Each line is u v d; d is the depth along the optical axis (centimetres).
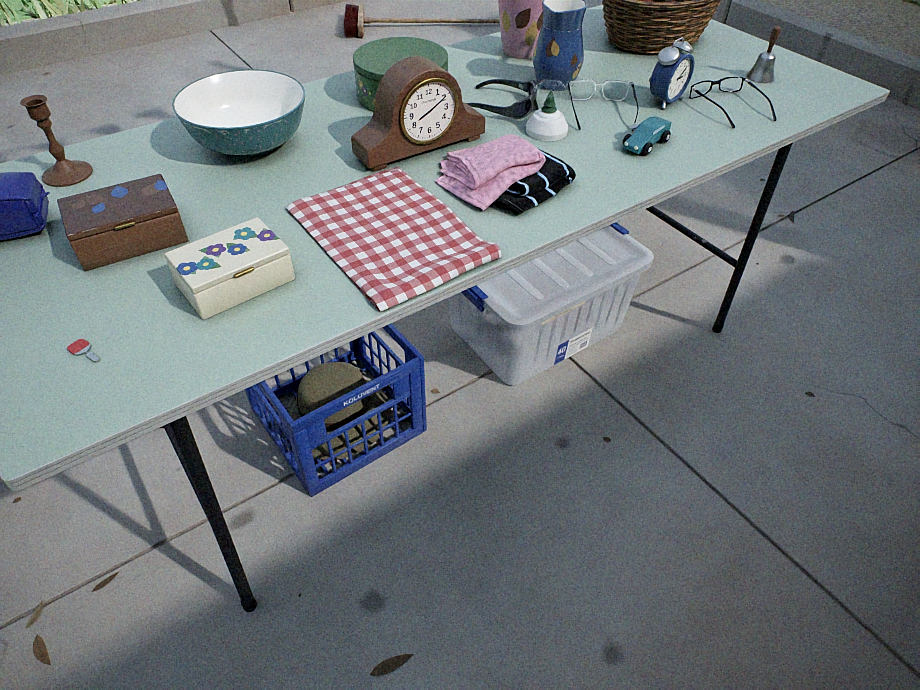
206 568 146.5
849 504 159.9
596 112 141.1
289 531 153.0
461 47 164.1
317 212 113.1
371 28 364.0
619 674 132.2
